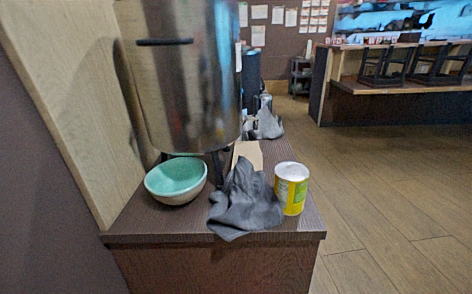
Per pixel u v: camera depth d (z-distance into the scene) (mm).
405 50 2559
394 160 2219
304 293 573
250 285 546
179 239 446
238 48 466
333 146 2528
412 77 2371
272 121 799
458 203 1663
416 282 1158
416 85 2227
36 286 320
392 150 2404
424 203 1667
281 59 4407
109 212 454
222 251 480
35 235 317
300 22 4087
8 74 288
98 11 438
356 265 1239
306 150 2461
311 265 514
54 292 348
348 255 1294
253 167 514
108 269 476
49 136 340
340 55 2410
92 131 409
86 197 404
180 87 409
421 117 2965
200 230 441
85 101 393
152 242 466
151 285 546
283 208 467
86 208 413
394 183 1888
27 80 301
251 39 4231
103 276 460
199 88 418
